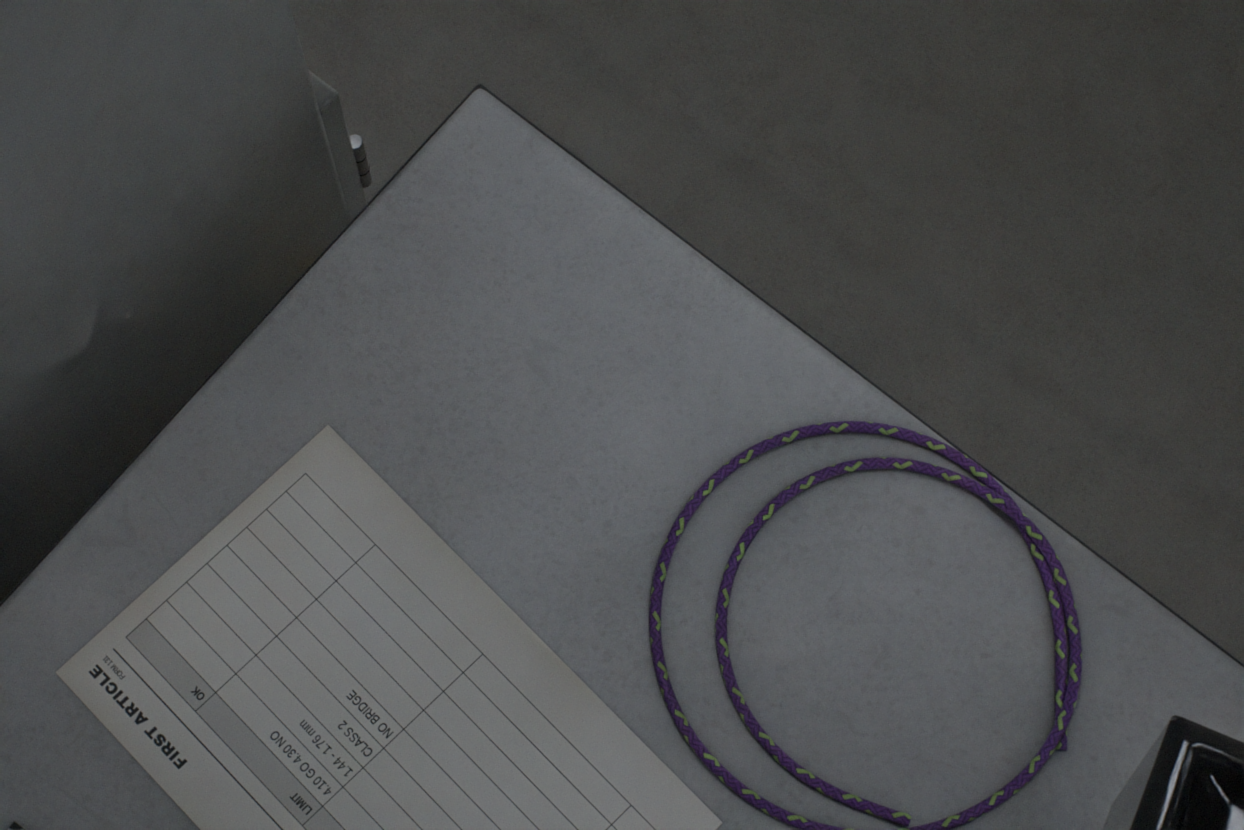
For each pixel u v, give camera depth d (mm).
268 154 993
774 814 842
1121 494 1809
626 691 860
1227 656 863
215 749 855
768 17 1932
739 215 1880
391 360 899
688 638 866
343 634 867
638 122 1905
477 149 925
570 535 878
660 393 894
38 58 776
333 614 869
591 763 852
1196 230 1872
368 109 1911
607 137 1902
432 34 1931
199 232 987
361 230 915
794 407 892
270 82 945
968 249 1869
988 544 875
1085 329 1848
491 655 864
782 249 1871
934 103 1907
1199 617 1779
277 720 858
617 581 872
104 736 858
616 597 871
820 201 1883
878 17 1930
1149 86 1909
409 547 876
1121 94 1908
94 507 884
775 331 901
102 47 808
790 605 869
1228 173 1886
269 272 1088
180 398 1100
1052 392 1833
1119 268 1863
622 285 907
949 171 1889
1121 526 1801
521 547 877
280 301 910
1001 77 1913
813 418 890
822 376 895
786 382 895
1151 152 1892
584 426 890
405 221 916
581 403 893
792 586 871
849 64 1918
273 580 873
